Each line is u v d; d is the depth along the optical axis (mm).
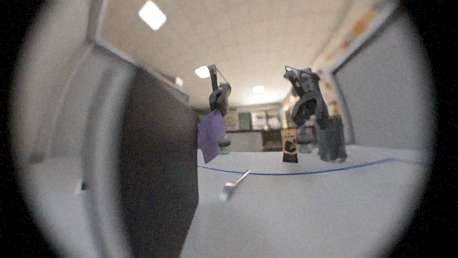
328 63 1855
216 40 2442
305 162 298
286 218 87
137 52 2316
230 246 59
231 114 10037
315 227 55
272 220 90
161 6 1203
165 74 3935
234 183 197
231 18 1727
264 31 2017
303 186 154
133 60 418
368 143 226
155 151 55
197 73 4164
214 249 55
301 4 1045
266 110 8617
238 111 9788
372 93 195
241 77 4577
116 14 946
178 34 2076
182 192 88
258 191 177
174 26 1800
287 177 217
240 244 61
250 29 2015
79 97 184
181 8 1364
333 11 856
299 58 2784
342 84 394
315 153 384
